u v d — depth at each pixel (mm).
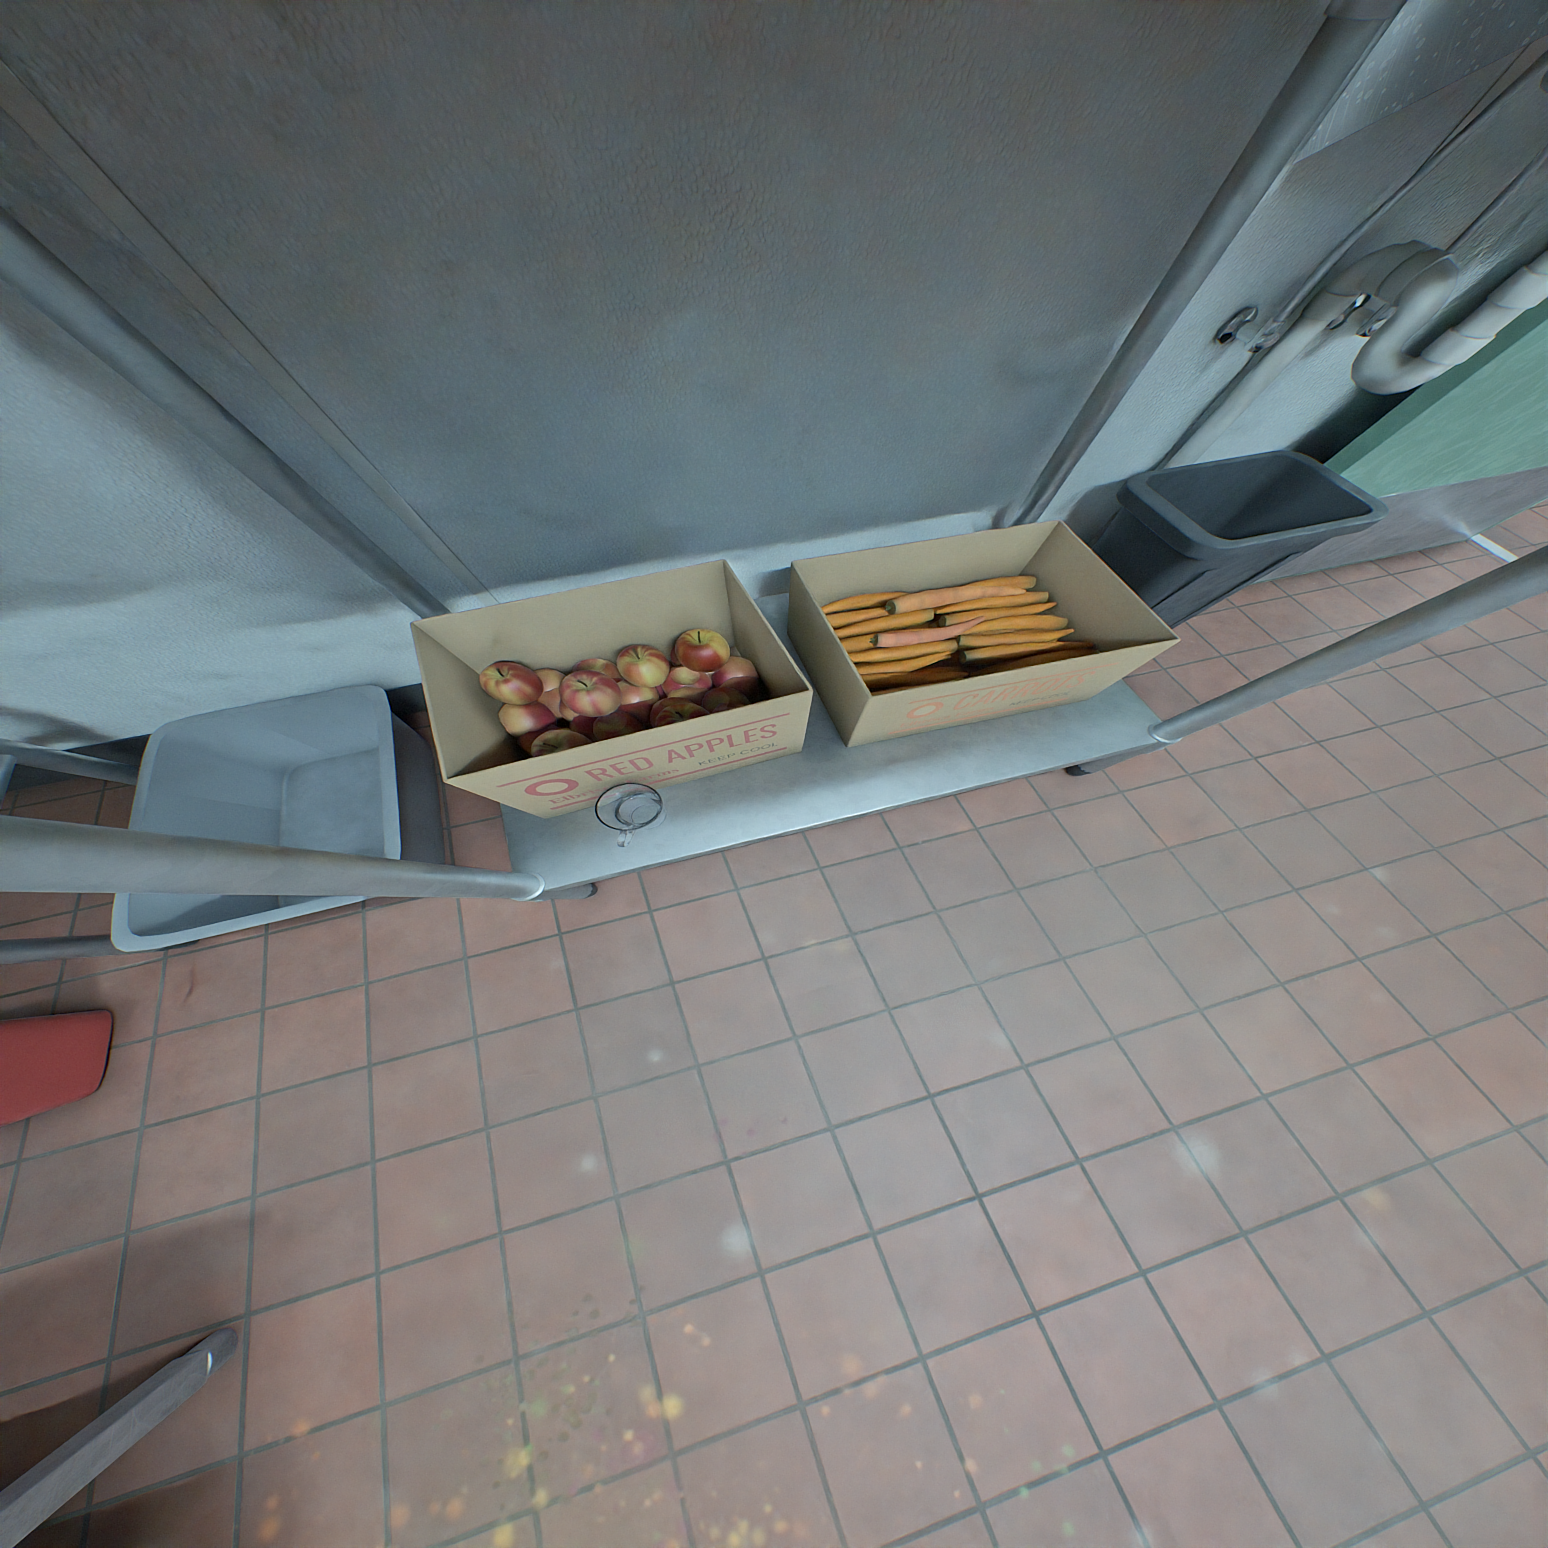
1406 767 904
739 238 400
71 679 666
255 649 696
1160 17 343
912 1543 489
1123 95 376
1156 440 743
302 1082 669
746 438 572
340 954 746
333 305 379
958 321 505
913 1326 561
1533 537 1206
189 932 601
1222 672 1006
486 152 326
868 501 716
